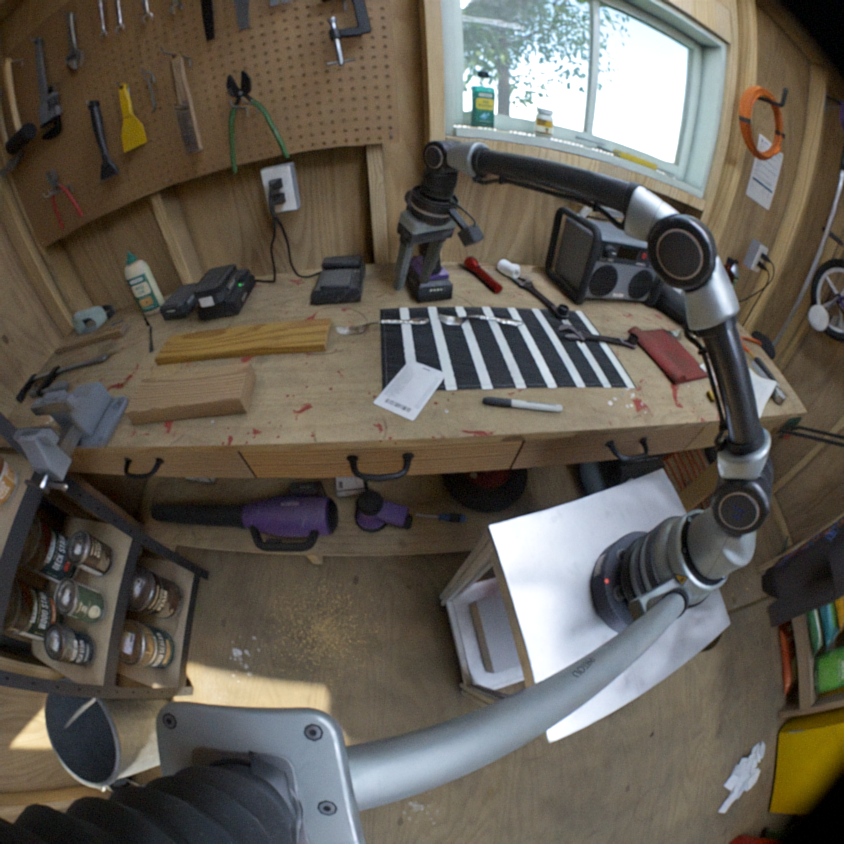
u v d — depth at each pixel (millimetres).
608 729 654
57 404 411
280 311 725
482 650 831
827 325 416
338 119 529
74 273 829
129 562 758
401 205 794
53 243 692
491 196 754
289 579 1184
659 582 287
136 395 529
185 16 255
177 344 654
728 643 679
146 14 204
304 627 1061
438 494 1184
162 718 60
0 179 383
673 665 297
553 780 575
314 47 384
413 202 386
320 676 942
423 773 66
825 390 609
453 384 535
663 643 329
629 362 553
